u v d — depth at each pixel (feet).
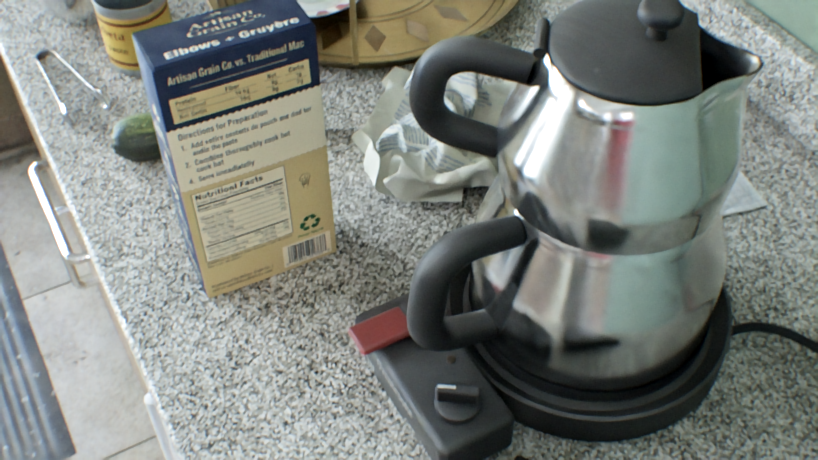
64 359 5.827
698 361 2.191
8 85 6.732
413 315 1.960
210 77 1.973
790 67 2.692
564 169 1.759
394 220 2.580
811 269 2.453
